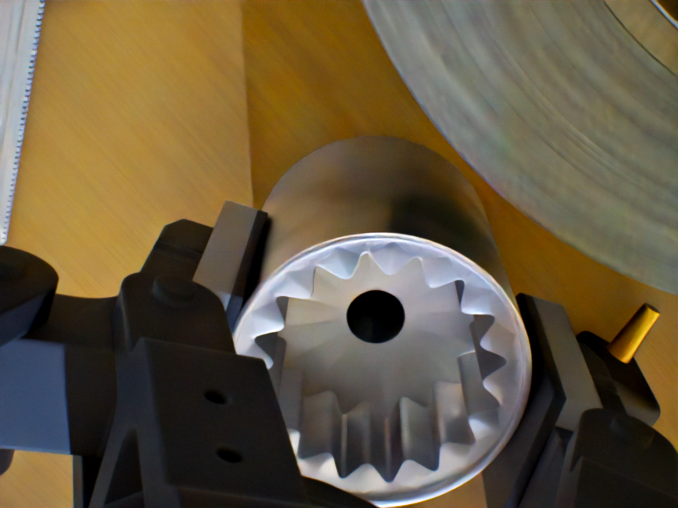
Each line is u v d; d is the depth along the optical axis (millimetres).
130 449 108
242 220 163
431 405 168
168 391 100
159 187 190
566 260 193
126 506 94
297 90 183
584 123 133
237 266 147
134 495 97
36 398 124
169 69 183
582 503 105
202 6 179
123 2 179
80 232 193
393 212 149
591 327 197
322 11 179
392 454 160
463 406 163
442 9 129
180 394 100
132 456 108
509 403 150
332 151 181
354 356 168
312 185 168
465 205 167
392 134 186
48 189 190
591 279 194
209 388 103
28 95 184
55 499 211
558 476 136
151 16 180
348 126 185
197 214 191
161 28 180
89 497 123
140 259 194
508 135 134
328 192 161
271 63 182
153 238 193
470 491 209
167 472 88
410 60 131
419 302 165
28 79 182
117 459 108
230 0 179
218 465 92
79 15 180
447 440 153
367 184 160
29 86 183
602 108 133
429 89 132
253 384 106
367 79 183
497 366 149
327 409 165
